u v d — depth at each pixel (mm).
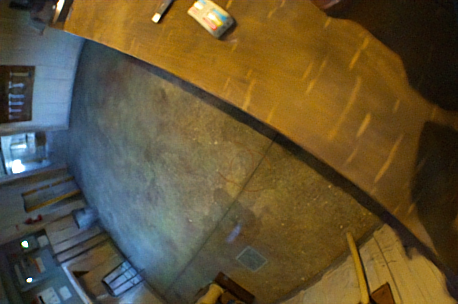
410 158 70
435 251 56
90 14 227
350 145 90
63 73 2067
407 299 240
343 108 89
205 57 128
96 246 2125
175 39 138
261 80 111
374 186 85
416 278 267
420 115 62
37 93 1815
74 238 2073
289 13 91
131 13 164
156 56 152
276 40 100
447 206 52
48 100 2064
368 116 82
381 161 81
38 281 1109
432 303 150
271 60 105
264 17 100
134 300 1809
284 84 104
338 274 748
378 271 482
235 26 111
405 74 63
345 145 92
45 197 2189
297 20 90
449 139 50
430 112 57
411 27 50
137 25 161
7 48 994
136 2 158
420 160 65
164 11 135
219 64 123
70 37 1798
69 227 2162
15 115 1582
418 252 331
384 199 82
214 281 1192
